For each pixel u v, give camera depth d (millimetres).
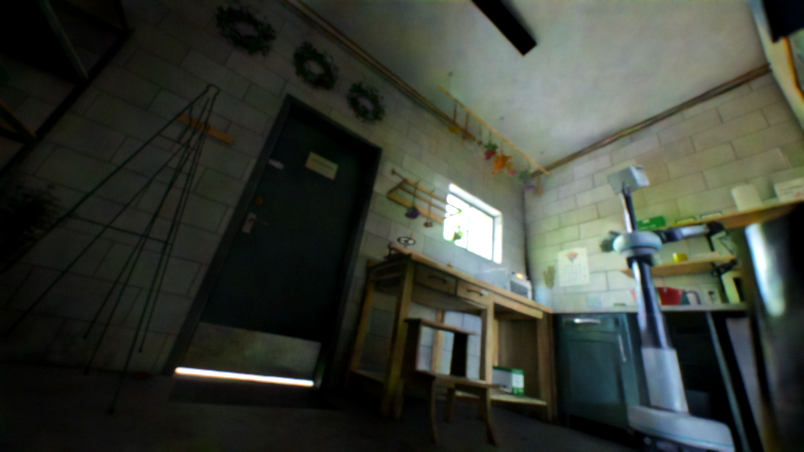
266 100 2054
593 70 2421
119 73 1590
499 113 2990
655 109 2653
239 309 1764
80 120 1446
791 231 351
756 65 2181
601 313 2092
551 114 2894
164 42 1763
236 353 1698
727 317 1694
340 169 2446
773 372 351
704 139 2382
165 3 1823
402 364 1454
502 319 2715
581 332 2161
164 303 1455
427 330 2364
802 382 313
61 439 620
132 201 1484
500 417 1969
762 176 2025
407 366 1408
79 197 1374
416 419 1437
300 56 2284
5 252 1059
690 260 2084
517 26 2154
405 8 2228
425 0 2155
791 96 1855
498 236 3335
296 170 2212
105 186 1438
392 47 2533
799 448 305
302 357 1900
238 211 1752
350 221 2374
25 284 1213
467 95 2855
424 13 2238
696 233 1754
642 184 2032
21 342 1169
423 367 2251
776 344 347
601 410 1902
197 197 1656
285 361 1837
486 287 1972
